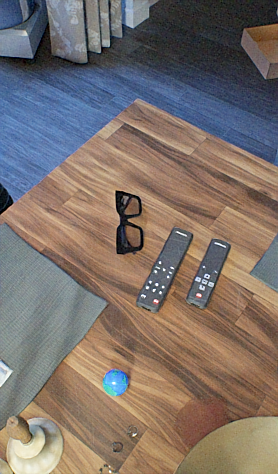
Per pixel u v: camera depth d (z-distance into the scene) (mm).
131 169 977
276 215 916
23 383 702
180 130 1054
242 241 875
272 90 2376
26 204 911
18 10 2155
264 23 2756
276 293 811
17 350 733
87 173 966
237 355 742
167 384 711
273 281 822
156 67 2460
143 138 1034
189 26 2710
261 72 2453
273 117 2250
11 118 2183
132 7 2594
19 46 2345
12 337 745
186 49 2569
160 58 2510
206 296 783
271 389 711
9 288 798
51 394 696
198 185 956
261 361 737
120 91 2330
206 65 2486
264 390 710
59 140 2105
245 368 730
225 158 1005
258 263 843
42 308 777
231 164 995
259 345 753
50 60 2466
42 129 2145
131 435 665
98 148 1011
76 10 2174
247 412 690
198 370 725
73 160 987
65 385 704
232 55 2549
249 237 881
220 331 765
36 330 753
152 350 742
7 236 859
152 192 941
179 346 747
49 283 806
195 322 773
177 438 665
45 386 703
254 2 2899
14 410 677
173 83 2383
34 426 617
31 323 761
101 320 770
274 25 2576
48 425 658
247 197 941
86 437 662
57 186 942
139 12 2651
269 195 946
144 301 774
